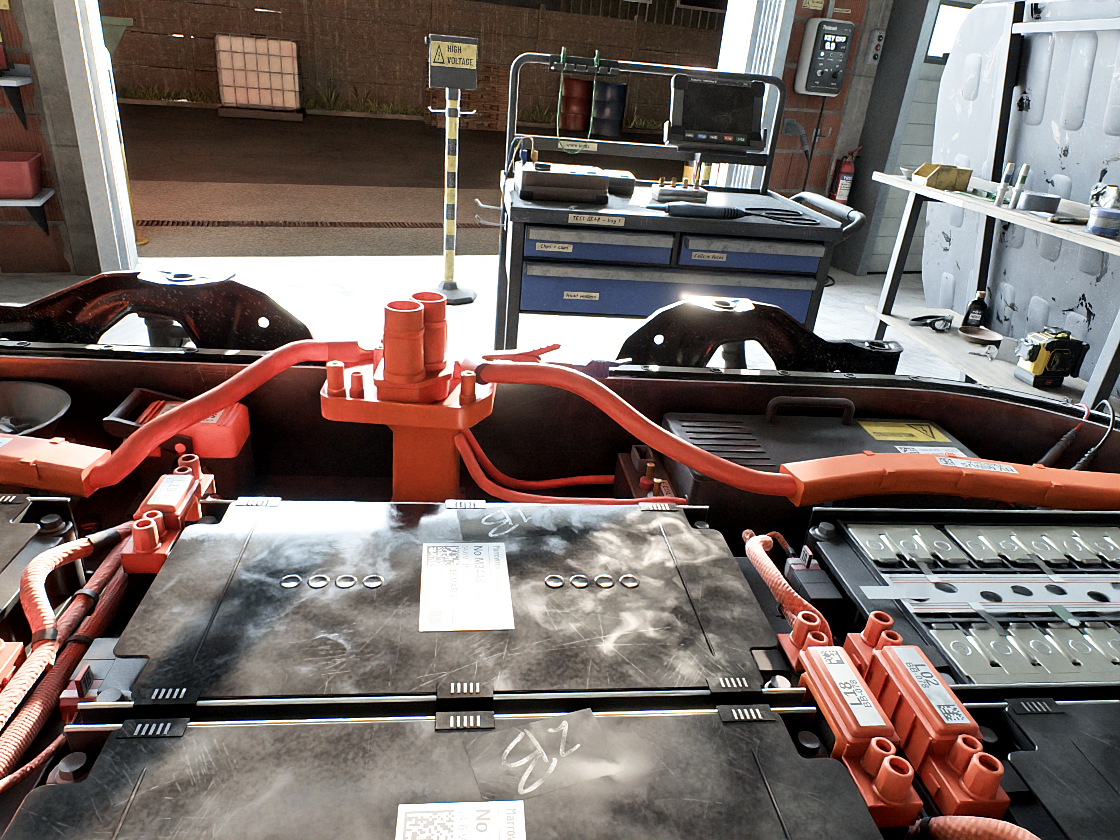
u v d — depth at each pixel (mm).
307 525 467
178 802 293
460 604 411
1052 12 2372
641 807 308
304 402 698
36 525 444
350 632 385
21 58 3279
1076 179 2385
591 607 419
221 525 459
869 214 4964
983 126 2783
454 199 3672
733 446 668
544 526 487
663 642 398
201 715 341
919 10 4469
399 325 561
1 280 3545
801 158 4917
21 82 3149
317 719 349
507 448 742
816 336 801
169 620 382
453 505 500
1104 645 439
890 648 397
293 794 300
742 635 408
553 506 510
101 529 619
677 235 1767
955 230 3054
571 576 442
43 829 279
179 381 676
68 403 620
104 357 668
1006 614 466
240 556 433
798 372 772
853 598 475
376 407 588
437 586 424
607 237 1713
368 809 297
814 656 387
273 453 717
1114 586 503
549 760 325
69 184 3523
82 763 314
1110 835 314
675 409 743
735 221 1753
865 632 423
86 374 664
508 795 308
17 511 455
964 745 343
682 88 2008
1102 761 350
